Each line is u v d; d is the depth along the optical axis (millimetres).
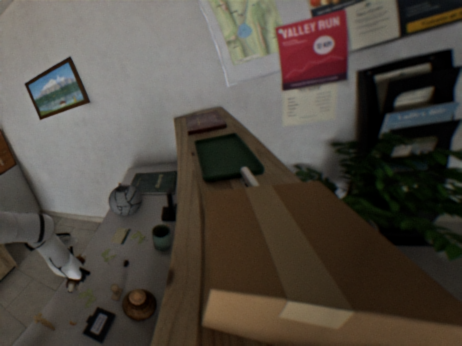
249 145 390
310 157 451
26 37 1568
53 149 1897
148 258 545
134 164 1353
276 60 482
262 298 69
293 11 347
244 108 691
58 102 1616
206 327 117
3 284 1385
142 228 717
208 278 130
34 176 2305
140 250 603
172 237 574
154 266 497
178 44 845
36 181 2320
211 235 165
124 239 708
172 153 1112
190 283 190
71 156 1771
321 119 383
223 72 720
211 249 148
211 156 471
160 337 137
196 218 310
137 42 1009
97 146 1533
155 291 401
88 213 1915
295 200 112
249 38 545
